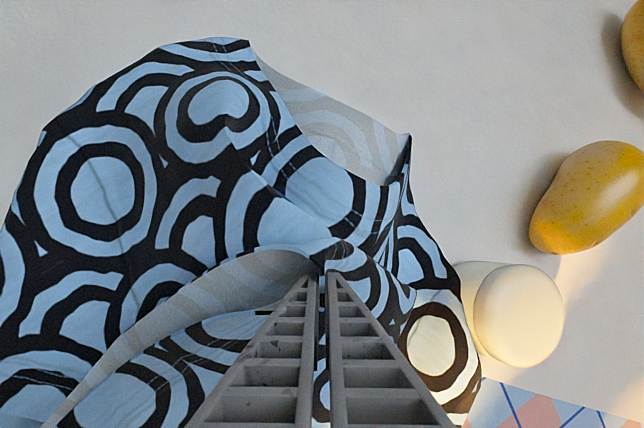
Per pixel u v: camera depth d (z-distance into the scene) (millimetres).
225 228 189
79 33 232
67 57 229
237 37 262
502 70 331
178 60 237
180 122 205
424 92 305
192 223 200
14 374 209
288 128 229
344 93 284
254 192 179
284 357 114
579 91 358
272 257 173
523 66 338
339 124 229
